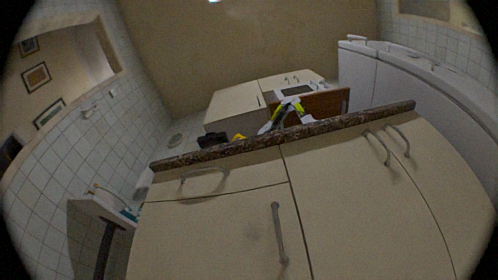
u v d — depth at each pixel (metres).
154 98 1.827
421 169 0.234
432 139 0.268
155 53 1.560
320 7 1.286
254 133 1.229
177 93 2.007
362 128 0.416
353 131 0.420
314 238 0.243
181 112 2.225
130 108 1.347
